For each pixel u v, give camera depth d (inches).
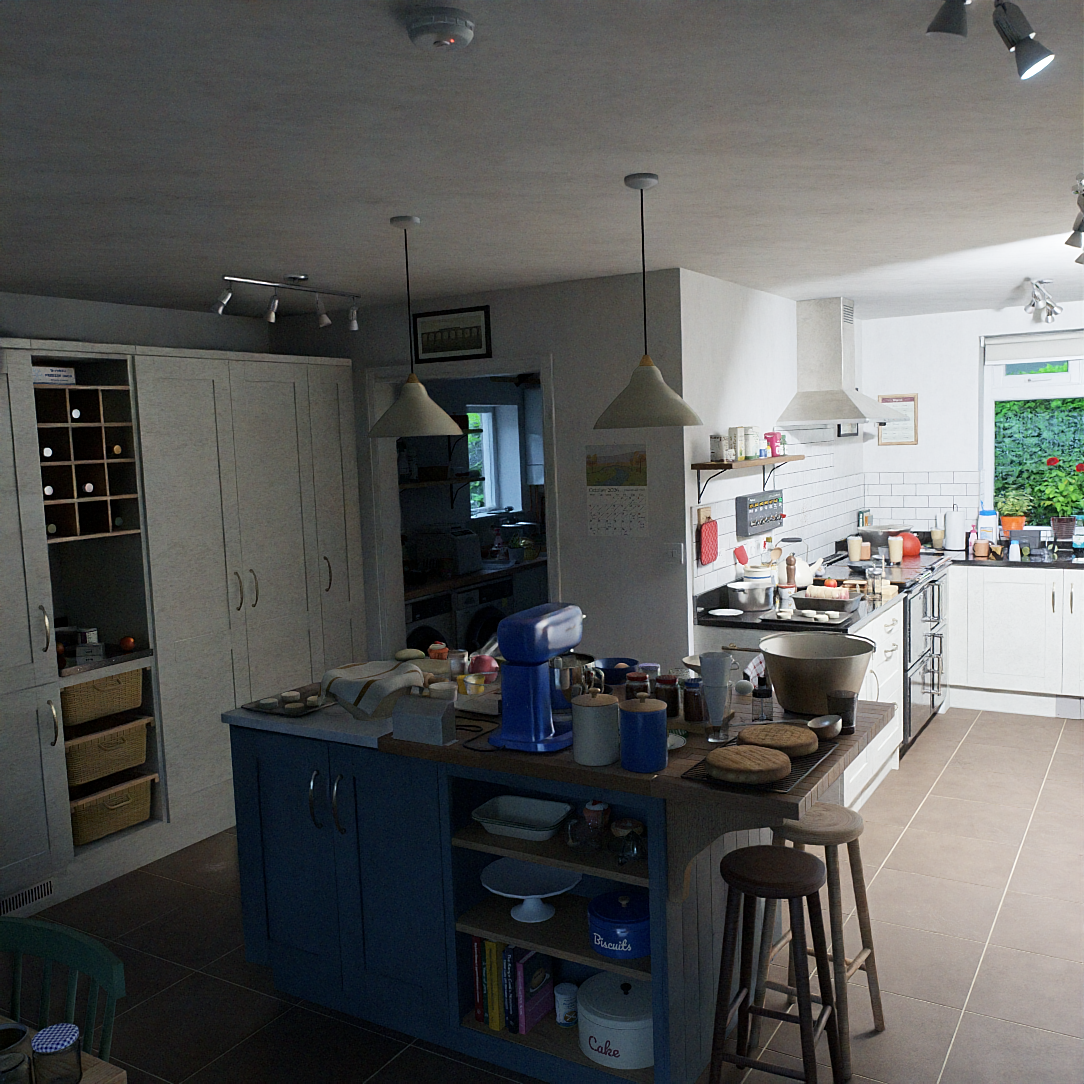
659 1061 99.10
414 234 134.05
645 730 96.38
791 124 91.13
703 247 151.65
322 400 201.05
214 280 165.34
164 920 150.21
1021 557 238.35
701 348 177.97
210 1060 115.56
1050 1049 111.91
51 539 153.57
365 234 132.87
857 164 106.14
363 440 208.25
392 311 201.03
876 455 270.12
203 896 157.73
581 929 108.20
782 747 97.45
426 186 108.70
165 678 170.58
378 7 63.25
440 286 181.06
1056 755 208.41
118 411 166.53
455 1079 110.53
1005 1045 112.92
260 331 216.85
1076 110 90.09
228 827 185.27
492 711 118.04
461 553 244.19
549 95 80.90
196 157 94.60
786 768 92.22
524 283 181.18
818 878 97.82
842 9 66.18
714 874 107.28
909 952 133.42
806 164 105.37
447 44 65.68
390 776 112.83
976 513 258.65
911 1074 108.52
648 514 177.27
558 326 182.44
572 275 174.00
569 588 186.98
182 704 174.00
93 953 71.82
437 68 74.07
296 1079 111.54
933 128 94.03
